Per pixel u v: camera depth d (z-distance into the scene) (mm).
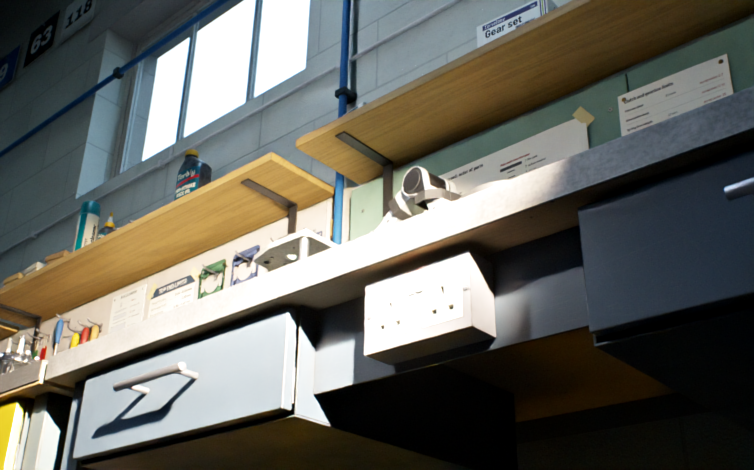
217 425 1110
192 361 1185
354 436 1119
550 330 872
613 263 798
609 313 783
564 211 868
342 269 1017
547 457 1555
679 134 777
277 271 1098
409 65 2193
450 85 1784
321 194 2199
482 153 1870
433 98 1826
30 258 3310
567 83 1771
